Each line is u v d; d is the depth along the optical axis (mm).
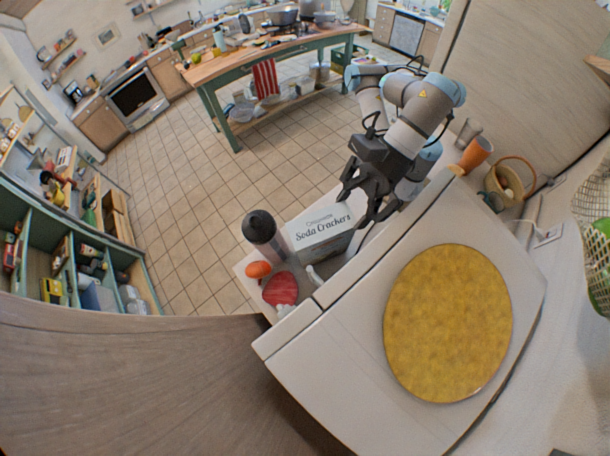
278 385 305
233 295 1381
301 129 2032
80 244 815
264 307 517
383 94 339
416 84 255
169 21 1650
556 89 318
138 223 1608
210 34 1947
